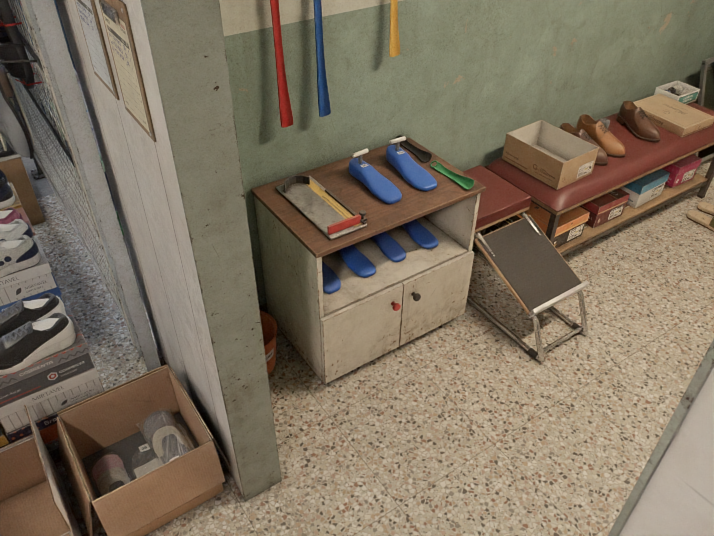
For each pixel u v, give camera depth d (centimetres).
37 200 315.9
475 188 209.9
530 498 191.7
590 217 281.5
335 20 192.2
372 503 189.8
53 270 273.3
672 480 39.4
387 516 186.6
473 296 263.4
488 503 190.3
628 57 292.6
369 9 197.0
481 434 209.7
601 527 184.7
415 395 222.2
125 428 199.9
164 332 207.1
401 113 229.1
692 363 235.6
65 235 293.3
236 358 152.3
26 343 169.9
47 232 294.9
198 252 128.1
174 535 181.3
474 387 225.3
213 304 138.3
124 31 109.7
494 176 258.4
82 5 130.6
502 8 229.5
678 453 38.2
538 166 249.2
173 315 179.2
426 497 191.6
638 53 295.5
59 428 179.7
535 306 228.8
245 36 178.2
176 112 108.8
